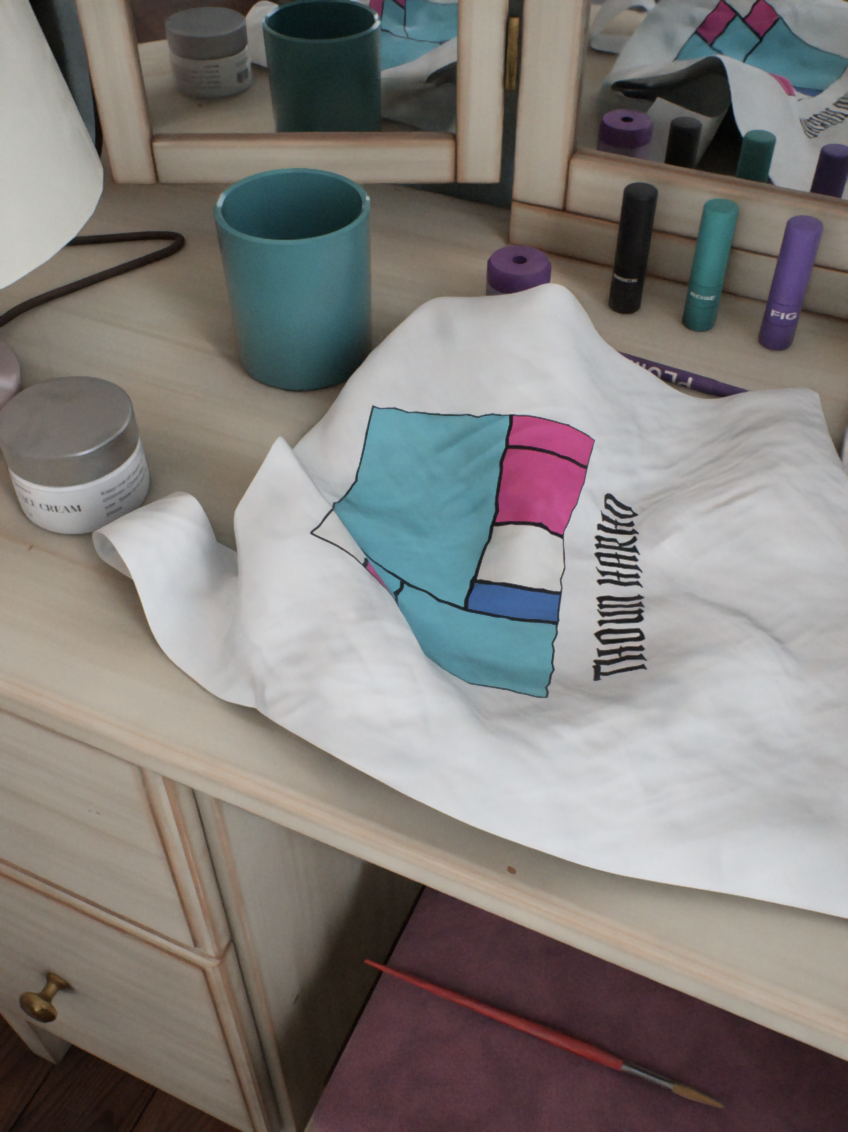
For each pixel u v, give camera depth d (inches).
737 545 19.92
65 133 19.41
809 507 20.18
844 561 19.79
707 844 15.51
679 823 15.67
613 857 15.47
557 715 16.72
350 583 16.95
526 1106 25.26
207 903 23.13
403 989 27.17
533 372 20.80
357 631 16.45
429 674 16.41
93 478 19.97
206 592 19.41
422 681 16.19
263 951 25.97
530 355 20.94
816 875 15.37
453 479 21.10
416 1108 25.23
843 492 20.36
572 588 19.51
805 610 19.11
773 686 17.68
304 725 16.08
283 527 17.63
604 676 17.90
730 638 18.11
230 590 19.46
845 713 17.55
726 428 22.52
